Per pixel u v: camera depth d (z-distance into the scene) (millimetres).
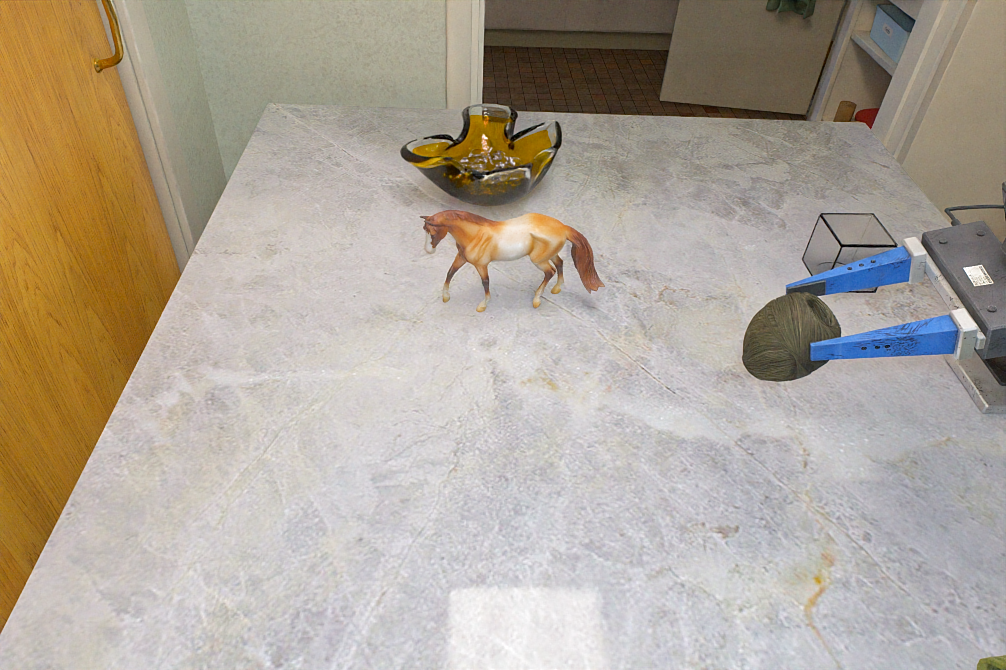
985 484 767
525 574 670
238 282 968
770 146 1312
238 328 901
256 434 779
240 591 647
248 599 642
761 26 2852
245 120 1474
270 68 1406
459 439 785
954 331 549
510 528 705
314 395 824
